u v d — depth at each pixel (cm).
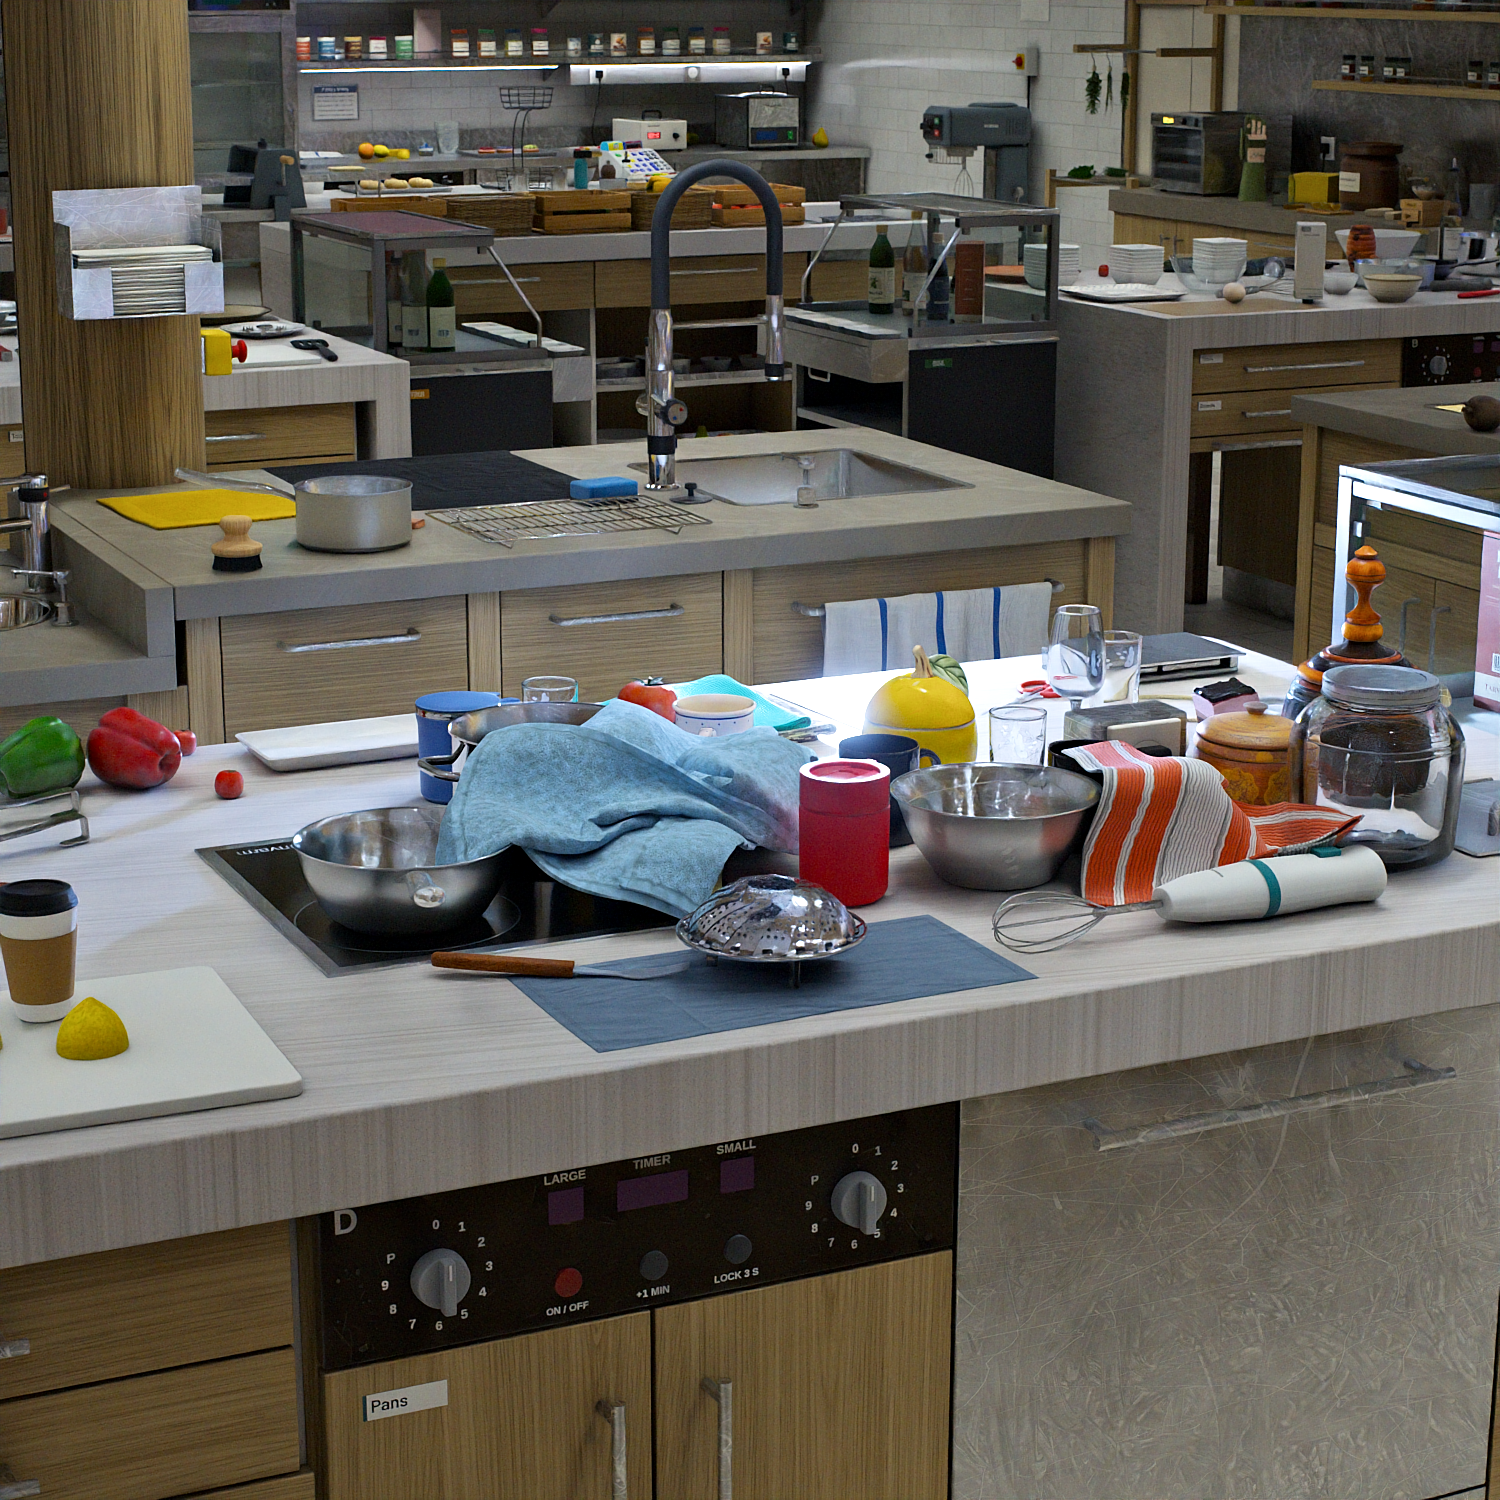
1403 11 1062.1
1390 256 867.4
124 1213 220.1
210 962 259.7
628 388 995.3
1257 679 363.7
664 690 319.0
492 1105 231.3
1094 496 501.3
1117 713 302.9
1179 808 280.6
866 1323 254.8
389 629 445.9
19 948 238.1
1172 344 742.5
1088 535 492.5
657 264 497.4
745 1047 240.0
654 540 462.1
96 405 504.6
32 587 472.0
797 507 489.7
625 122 1449.3
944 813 274.8
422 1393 237.8
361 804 308.8
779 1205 248.3
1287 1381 277.0
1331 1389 279.6
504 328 755.6
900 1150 252.3
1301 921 271.3
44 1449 224.9
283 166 1119.1
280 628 438.6
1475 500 342.3
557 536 454.7
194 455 517.3
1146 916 272.7
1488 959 271.8
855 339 747.5
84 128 493.1
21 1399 223.5
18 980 239.2
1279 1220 272.1
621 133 1455.0
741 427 1057.7
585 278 974.0
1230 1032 260.8
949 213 746.3
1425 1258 280.9
